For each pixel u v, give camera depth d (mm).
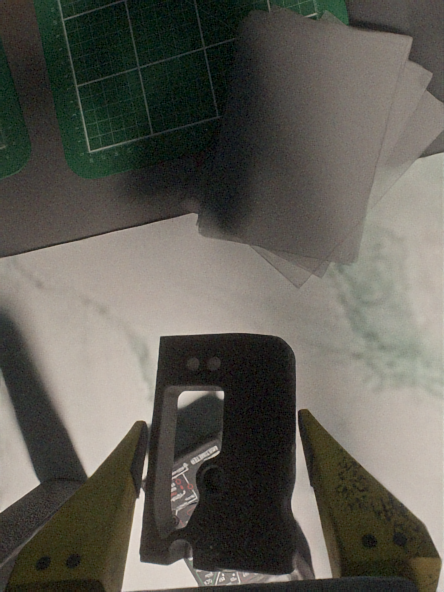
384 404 309
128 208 336
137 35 328
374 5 304
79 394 345
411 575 142
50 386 349
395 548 141
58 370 347
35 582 140
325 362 315
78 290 343
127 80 330
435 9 299
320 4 307
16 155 346
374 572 141
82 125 336
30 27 344
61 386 347
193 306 329
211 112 321
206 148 321
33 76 345
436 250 301
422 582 144
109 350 340
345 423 314
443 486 305
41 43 343
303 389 318
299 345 317
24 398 352
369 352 310
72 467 347
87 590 143
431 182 300
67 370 346
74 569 143
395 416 308
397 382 307
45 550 149
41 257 347
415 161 302
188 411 332
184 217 328
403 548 141
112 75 332
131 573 342
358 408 312
